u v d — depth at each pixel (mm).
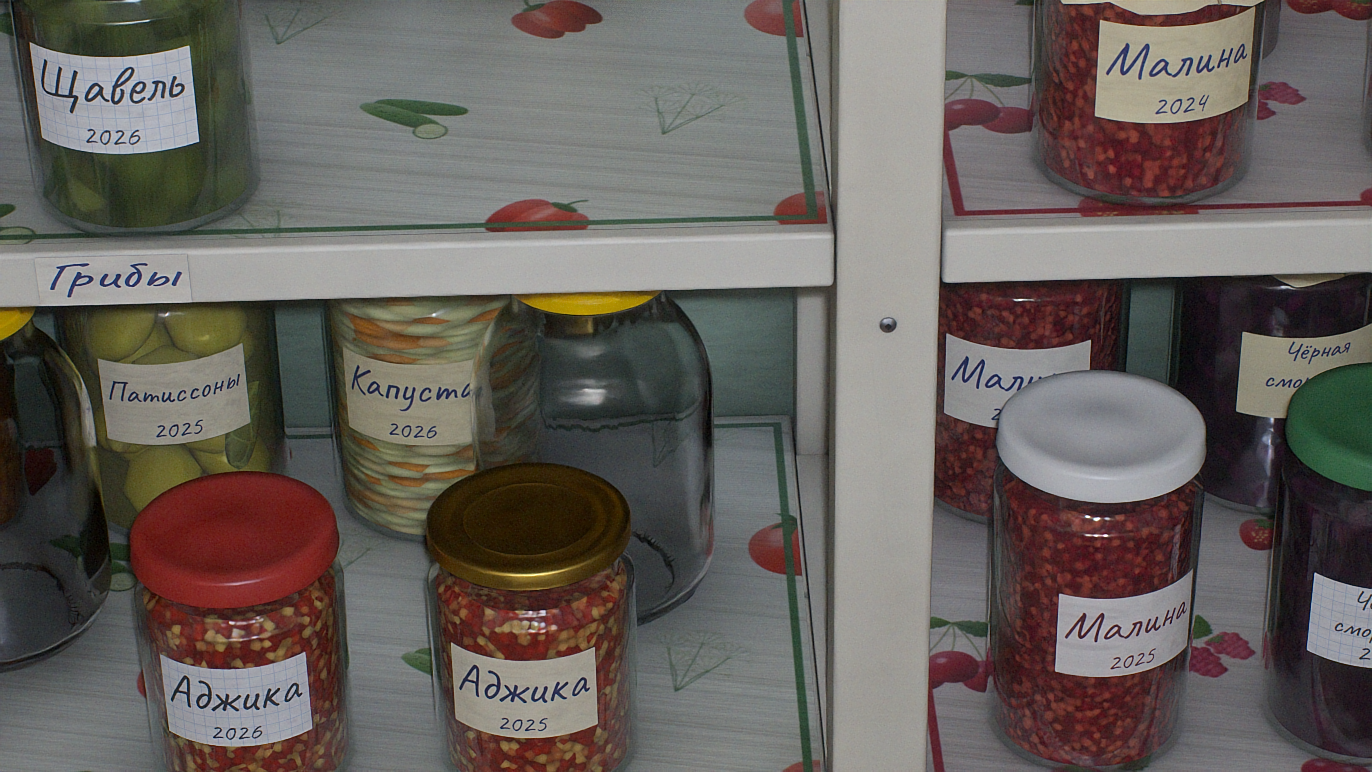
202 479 1393
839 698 1352
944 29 1195
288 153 1305
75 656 1490
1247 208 1253
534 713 1362
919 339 1263
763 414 1666
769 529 1571
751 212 1256
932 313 1257
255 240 1244
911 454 1290
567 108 1336
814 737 1429
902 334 1261
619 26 1404
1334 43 1378
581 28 1403
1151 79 1221
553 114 1332
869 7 1189
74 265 1239
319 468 1624
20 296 1246
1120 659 1367
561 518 1366
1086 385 1384
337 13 1420
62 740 1436
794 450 1636
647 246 1242
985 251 1247
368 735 1435
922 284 1250
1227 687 1456
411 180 1284
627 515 1364
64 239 1246
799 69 1364
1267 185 1269
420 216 1258
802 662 1477
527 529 1359
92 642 1499
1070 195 1264
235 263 1241
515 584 1331
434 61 1377
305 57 1382
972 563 1543
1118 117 1232
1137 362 1655
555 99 1344
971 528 1569
